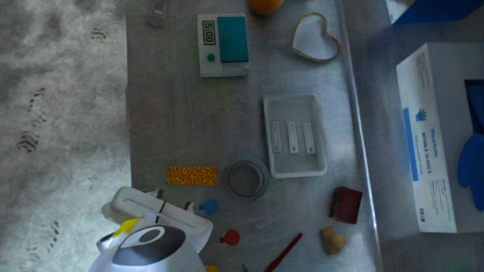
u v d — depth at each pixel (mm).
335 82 1015
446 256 478
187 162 929
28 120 1790
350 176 966
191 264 546
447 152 431
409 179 494
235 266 891
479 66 459
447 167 427
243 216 917
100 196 1756
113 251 586
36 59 1854
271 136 957
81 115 1822
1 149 1750
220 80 981
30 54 1855
